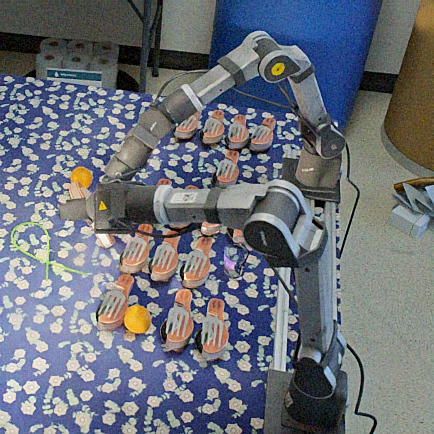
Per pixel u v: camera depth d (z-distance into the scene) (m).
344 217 2.706
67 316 1.428
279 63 1.403
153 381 1.319
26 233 1.599
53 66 3.073
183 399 1.292
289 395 1.222
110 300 1.415
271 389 1.278
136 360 1.353
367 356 2.241
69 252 1.558
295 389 1.198
